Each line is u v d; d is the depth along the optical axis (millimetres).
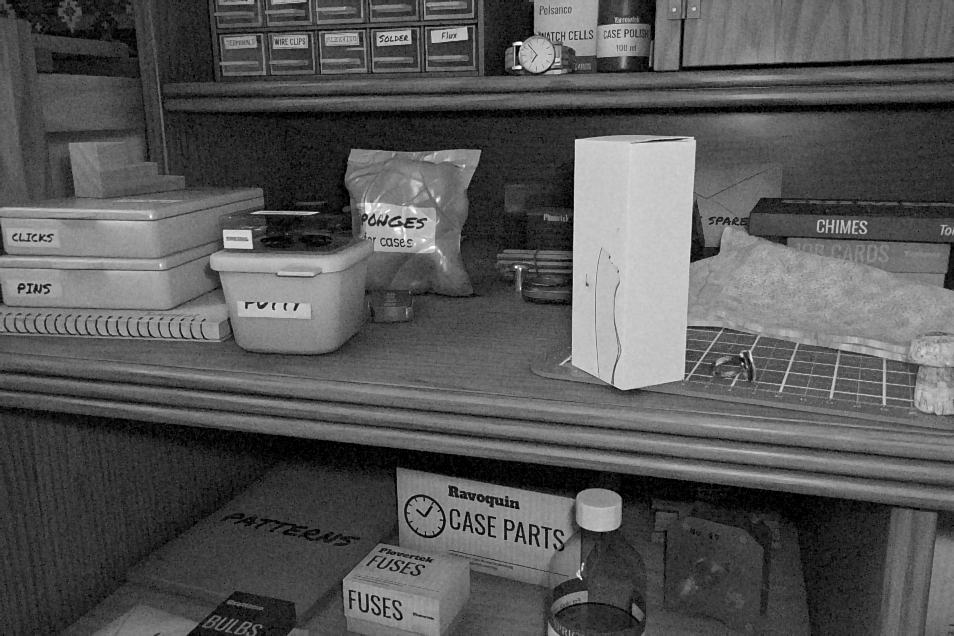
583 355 499
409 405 482
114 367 539
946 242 685
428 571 763
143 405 541
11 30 735
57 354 563
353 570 766
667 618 777
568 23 811
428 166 709
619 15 734
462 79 770
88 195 694
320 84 810
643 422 444
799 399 450
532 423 466
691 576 770
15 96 742
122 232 615
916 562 444
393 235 699
